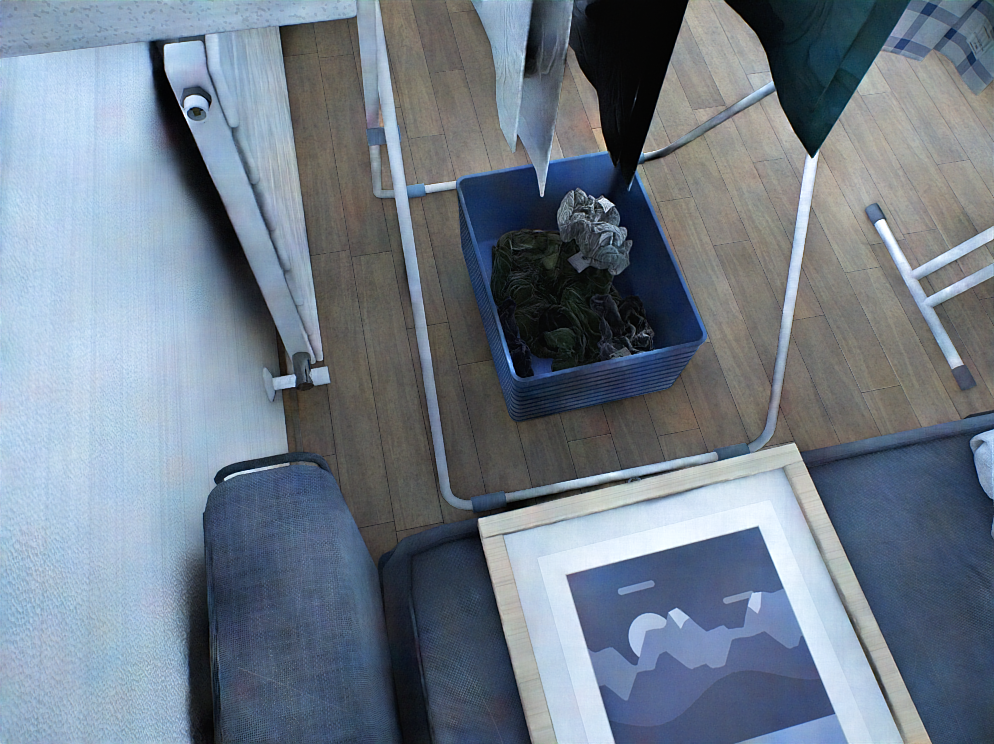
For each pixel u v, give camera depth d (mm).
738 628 631
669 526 668
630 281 1307
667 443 1185
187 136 799
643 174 1424
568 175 1242
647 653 620
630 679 611
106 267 489
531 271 1262
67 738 336
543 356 1203
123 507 446
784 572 653
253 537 518
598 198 1264
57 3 289
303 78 1502
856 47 592
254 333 990
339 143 1431
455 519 1119
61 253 423
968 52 693
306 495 535
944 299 1276
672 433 1194
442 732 610
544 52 566
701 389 1229
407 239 873
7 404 336
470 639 637
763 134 1480
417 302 918
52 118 444
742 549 661
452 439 1175
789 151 1462
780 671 618
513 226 1322
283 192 931
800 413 1216
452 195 1386
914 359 1267
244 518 524
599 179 1271
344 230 1343
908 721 598
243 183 729
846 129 1493
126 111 595
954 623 657
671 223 1375
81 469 399
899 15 546
